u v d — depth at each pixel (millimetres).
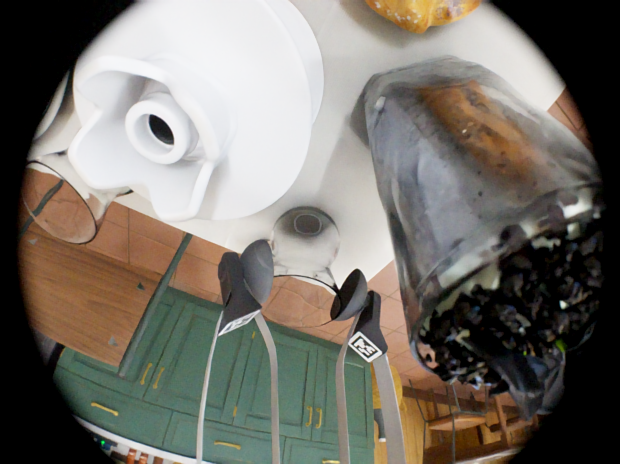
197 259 1442
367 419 1634
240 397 1382
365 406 1699
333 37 140
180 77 77
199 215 139
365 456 1457
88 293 450
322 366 1747
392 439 118
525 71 137
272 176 119
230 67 90
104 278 474
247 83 93
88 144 84
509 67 138
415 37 135
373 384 1992
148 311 468
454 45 135
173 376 1290
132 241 1387
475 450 1836
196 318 1560
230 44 84
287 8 125
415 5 106
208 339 1510
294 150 110
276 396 107
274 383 114
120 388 1127
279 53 85
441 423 1941
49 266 435
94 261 481
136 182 99
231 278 134
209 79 91
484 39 130
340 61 148
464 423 1903
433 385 2521
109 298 460
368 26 134
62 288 432
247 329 1667
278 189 124
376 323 155
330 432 1474
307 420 1464
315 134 180
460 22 126
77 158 82
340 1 127
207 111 75
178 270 1528
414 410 2417
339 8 129
